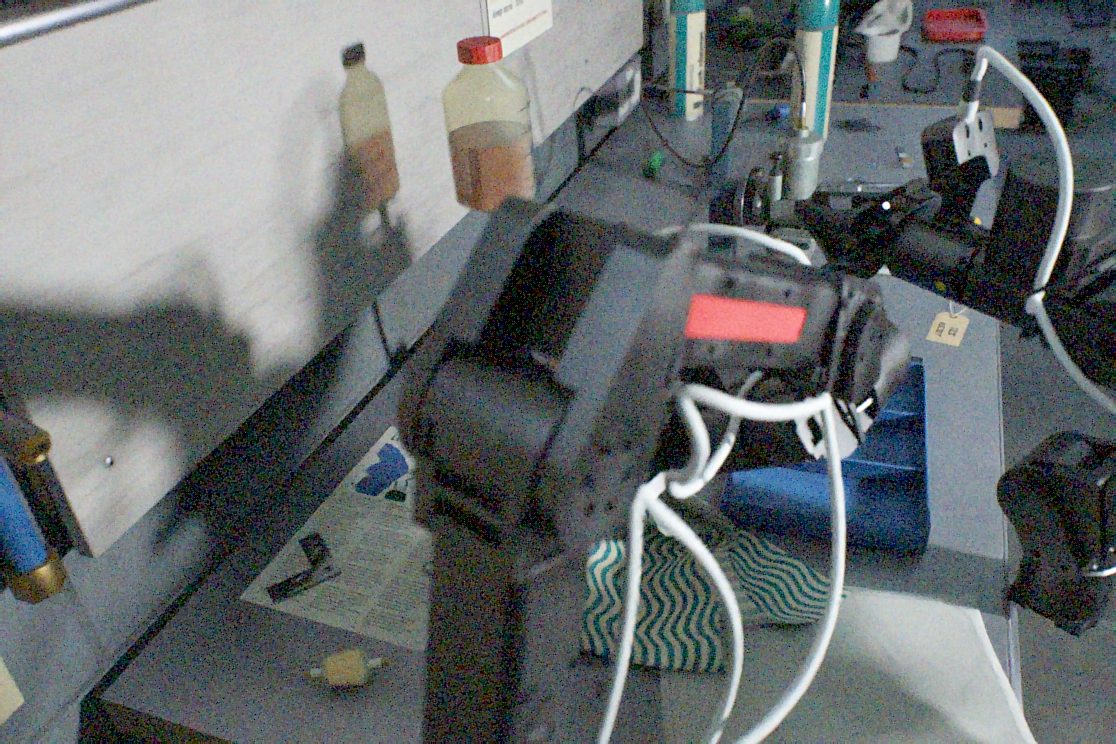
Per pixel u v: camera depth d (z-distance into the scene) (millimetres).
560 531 317
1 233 563
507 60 1197
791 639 693
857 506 822
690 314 370
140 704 704
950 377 982
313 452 965
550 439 317
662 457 632
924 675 672
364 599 775
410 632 741
